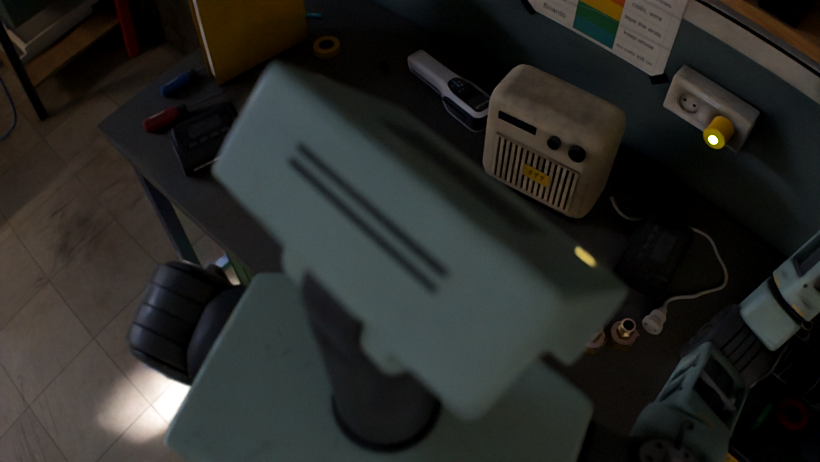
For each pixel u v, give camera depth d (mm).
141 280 2068
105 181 2252
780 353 791
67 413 1824
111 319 1991
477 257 274
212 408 482
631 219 1246
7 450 1736
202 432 472
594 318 339
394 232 289
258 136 319
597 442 532
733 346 775
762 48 971
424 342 285
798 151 1062
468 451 482
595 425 551
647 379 1102
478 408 278
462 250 277
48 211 2174
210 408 482
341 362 355
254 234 1184
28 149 2313
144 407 1864
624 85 1232
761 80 1017
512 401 503
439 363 283
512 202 371
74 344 1937
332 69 1398
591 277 327
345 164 298
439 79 1316
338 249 301
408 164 290
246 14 1267
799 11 640
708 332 787
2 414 1790
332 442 478
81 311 1995
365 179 294
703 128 1116
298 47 1429
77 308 1998
